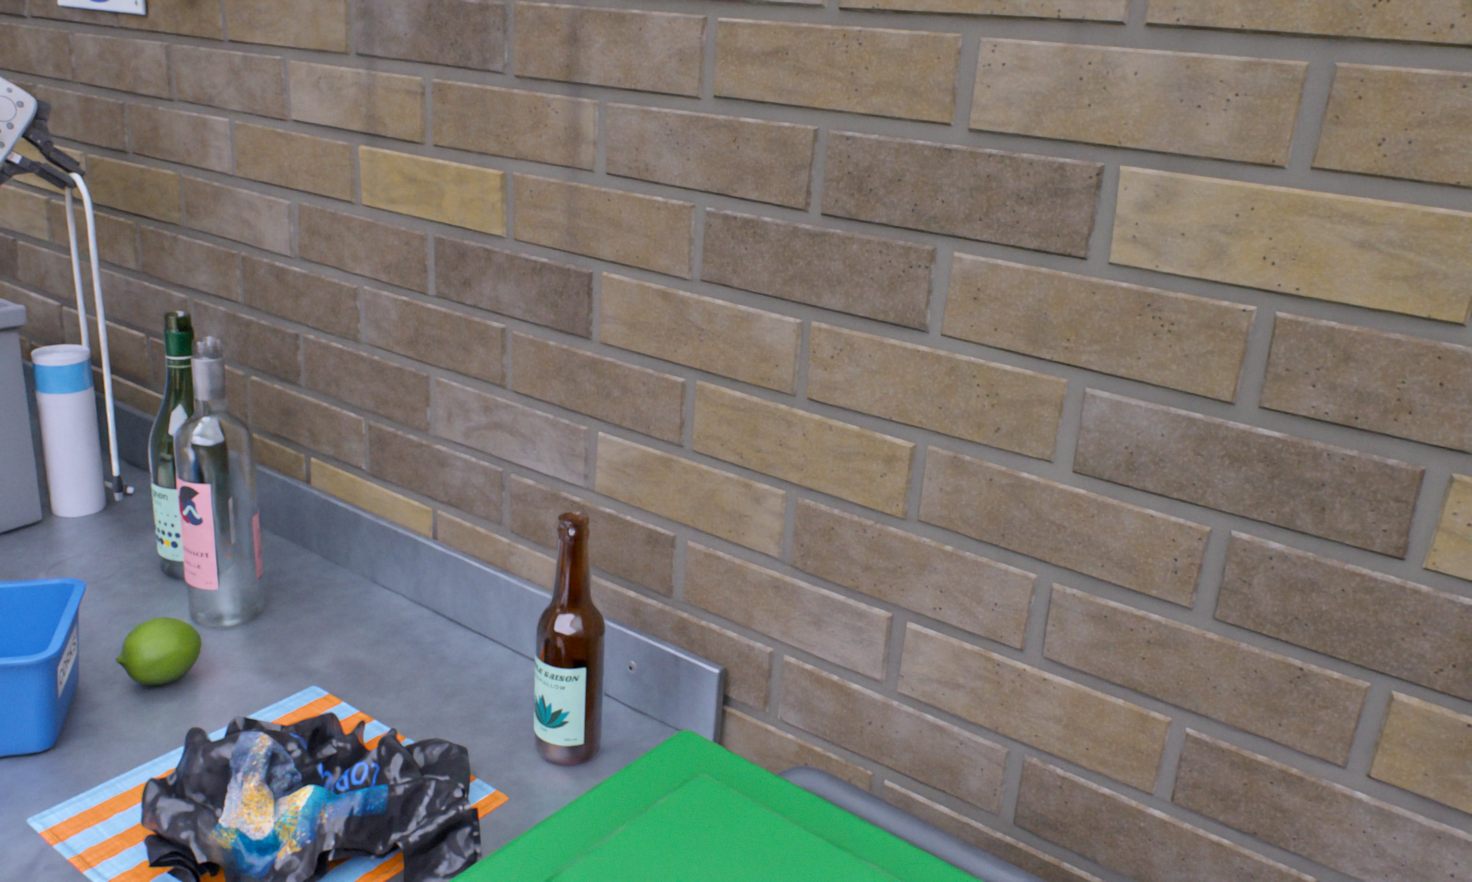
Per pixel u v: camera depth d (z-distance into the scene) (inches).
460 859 35.54
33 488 55.77
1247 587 31.07
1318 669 30.58
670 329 40.60
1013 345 33.46
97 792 38.26
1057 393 33.02
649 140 39.36
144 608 49.65
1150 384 31.50
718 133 37.68
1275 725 31.48
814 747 41.17
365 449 52.69
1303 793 31.43
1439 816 29.72
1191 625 32.36
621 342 42.06
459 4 43.02
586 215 41.73
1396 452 28.45
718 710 42.62
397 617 50.37
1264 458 30.11
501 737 42.71
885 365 35.98
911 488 36.59
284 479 55.64
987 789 37.29
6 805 37.46
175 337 49.54
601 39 39.57
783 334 37.90
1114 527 32.89
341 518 53.55
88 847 35.86
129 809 37.62
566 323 43.43
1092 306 31.85
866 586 38.20
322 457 54.79
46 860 35.28
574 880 24.70
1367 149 27.29
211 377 45.97
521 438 46.31
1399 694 29.59
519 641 48.09
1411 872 30.25
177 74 54.58
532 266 43.82
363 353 51.15
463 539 49.86
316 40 48.21
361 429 52.37
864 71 34.22
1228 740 32.47
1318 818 31.34
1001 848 37.43
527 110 42.24
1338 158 27.68
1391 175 27.14
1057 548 34.01
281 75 50.10
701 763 30.04
